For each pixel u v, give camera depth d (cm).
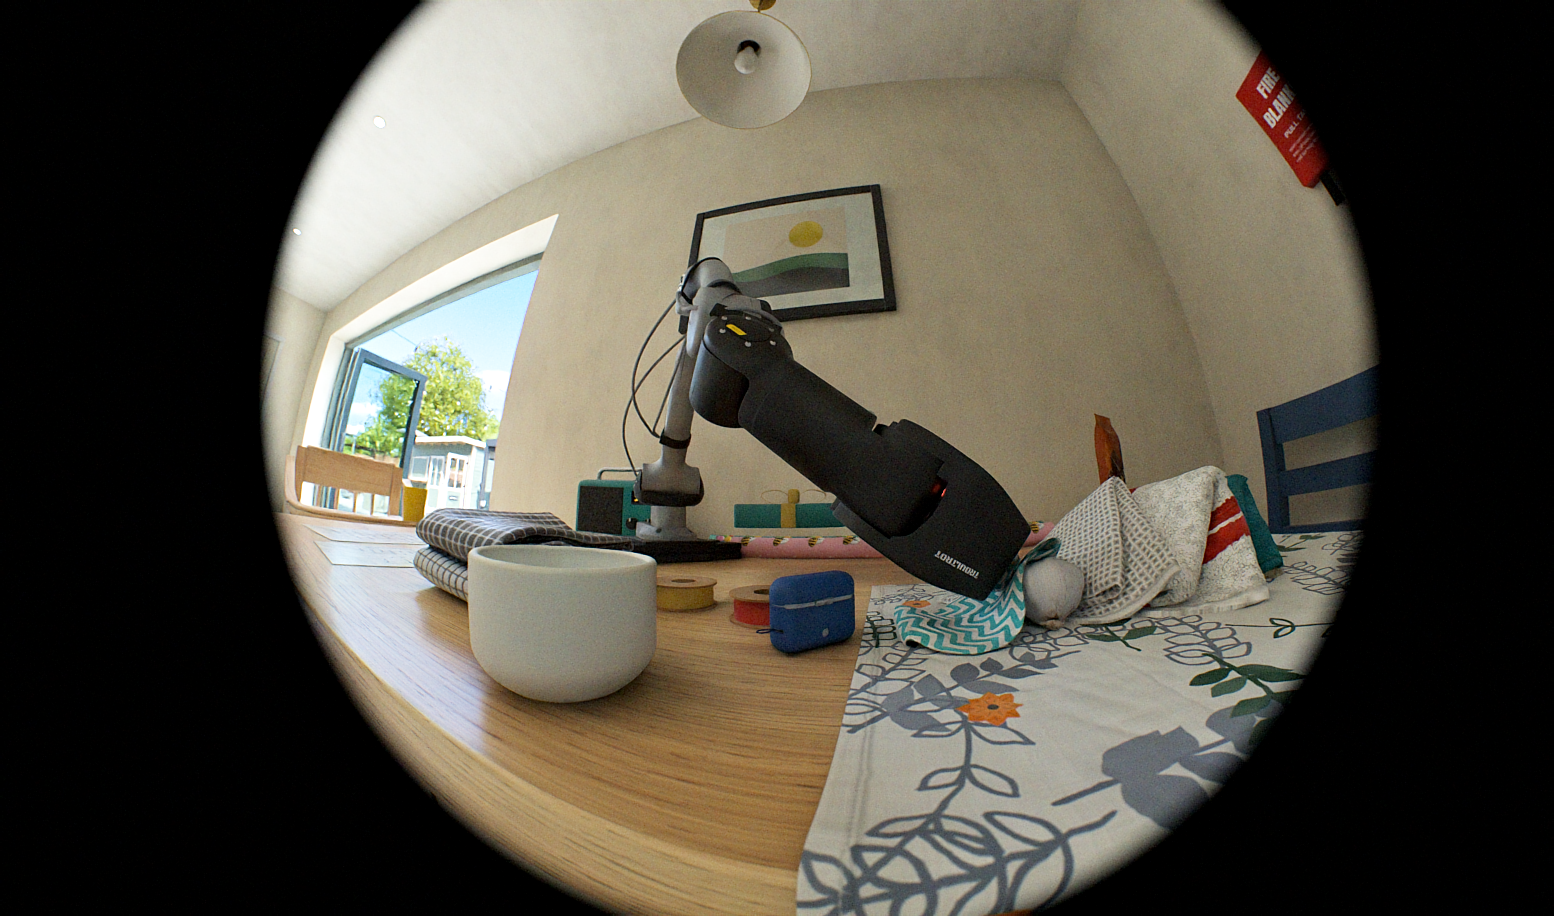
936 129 118.3
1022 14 95.5
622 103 131.3
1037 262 96.7
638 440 101.3
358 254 168.5
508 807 5.8
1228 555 16.5
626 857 5.2
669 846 5.4
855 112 127.5
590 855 5.2
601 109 131.9
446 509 25.1
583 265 127.6
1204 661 10.2
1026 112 115.6
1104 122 100.9
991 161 110.1
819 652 20.8
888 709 13.2
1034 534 60.8
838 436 24.3
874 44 115.4
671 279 116.2
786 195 118.6
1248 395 62.6
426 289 174.9
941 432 88.3
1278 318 51.3
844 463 23.9
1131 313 87.5
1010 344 91.4
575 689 11.4
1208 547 18.1
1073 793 6.0
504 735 8.2
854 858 5.2
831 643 22.0
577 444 104.8
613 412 105.5
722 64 81.8
